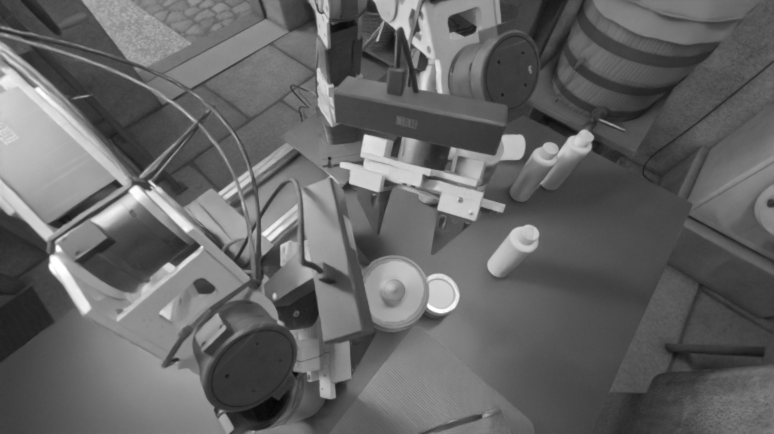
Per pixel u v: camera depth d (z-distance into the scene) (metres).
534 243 0.554
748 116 1.328
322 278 0.207
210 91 2.000
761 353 0.958
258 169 0.779
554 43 1.635
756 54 1.200
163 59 2.136
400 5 0.282
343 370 0.339
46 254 1.456
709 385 0.691
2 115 0.238
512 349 0.607
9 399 0.559
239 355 0.203
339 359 0.339
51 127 0.241
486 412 0.512
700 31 0.923
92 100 1.268
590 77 1.160
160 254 0.234
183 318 0.243
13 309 1.327
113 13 2.409
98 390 0.567
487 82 0.247
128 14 2.408
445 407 0.557
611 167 0.824
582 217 0.750
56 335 0.612
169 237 0.233
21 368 0.583
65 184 0.230
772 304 1.256
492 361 0.596
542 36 1.535
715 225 1.245
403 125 0.228
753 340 1.295
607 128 1.261
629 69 1.062
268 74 2.078
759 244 1.187
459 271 0.682
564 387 0.576
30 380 0.574
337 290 0.220
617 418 0.927
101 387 0.570
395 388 0.570
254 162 1.722
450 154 0.790
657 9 0.916
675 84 1.114
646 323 1.324
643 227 0.738
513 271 0.683
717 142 1.451
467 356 0.600
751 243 1.203
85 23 1.479
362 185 0.381
